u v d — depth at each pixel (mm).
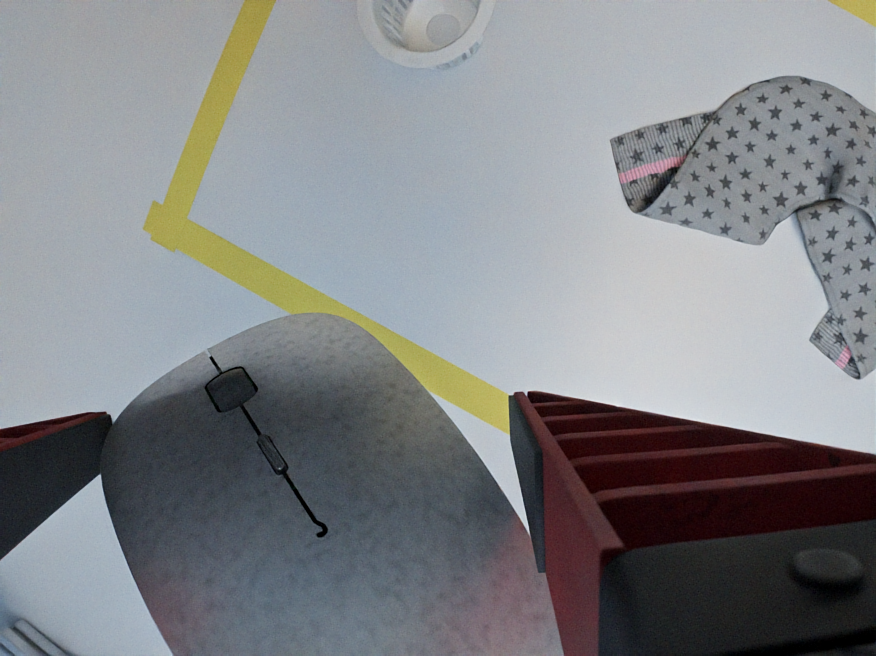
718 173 344
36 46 441
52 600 505
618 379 377
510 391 392
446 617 81
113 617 490
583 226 371
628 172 359
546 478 69
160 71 419
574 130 365
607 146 362
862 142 316
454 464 96
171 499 93
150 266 438
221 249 424
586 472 63
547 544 70
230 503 90
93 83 432
